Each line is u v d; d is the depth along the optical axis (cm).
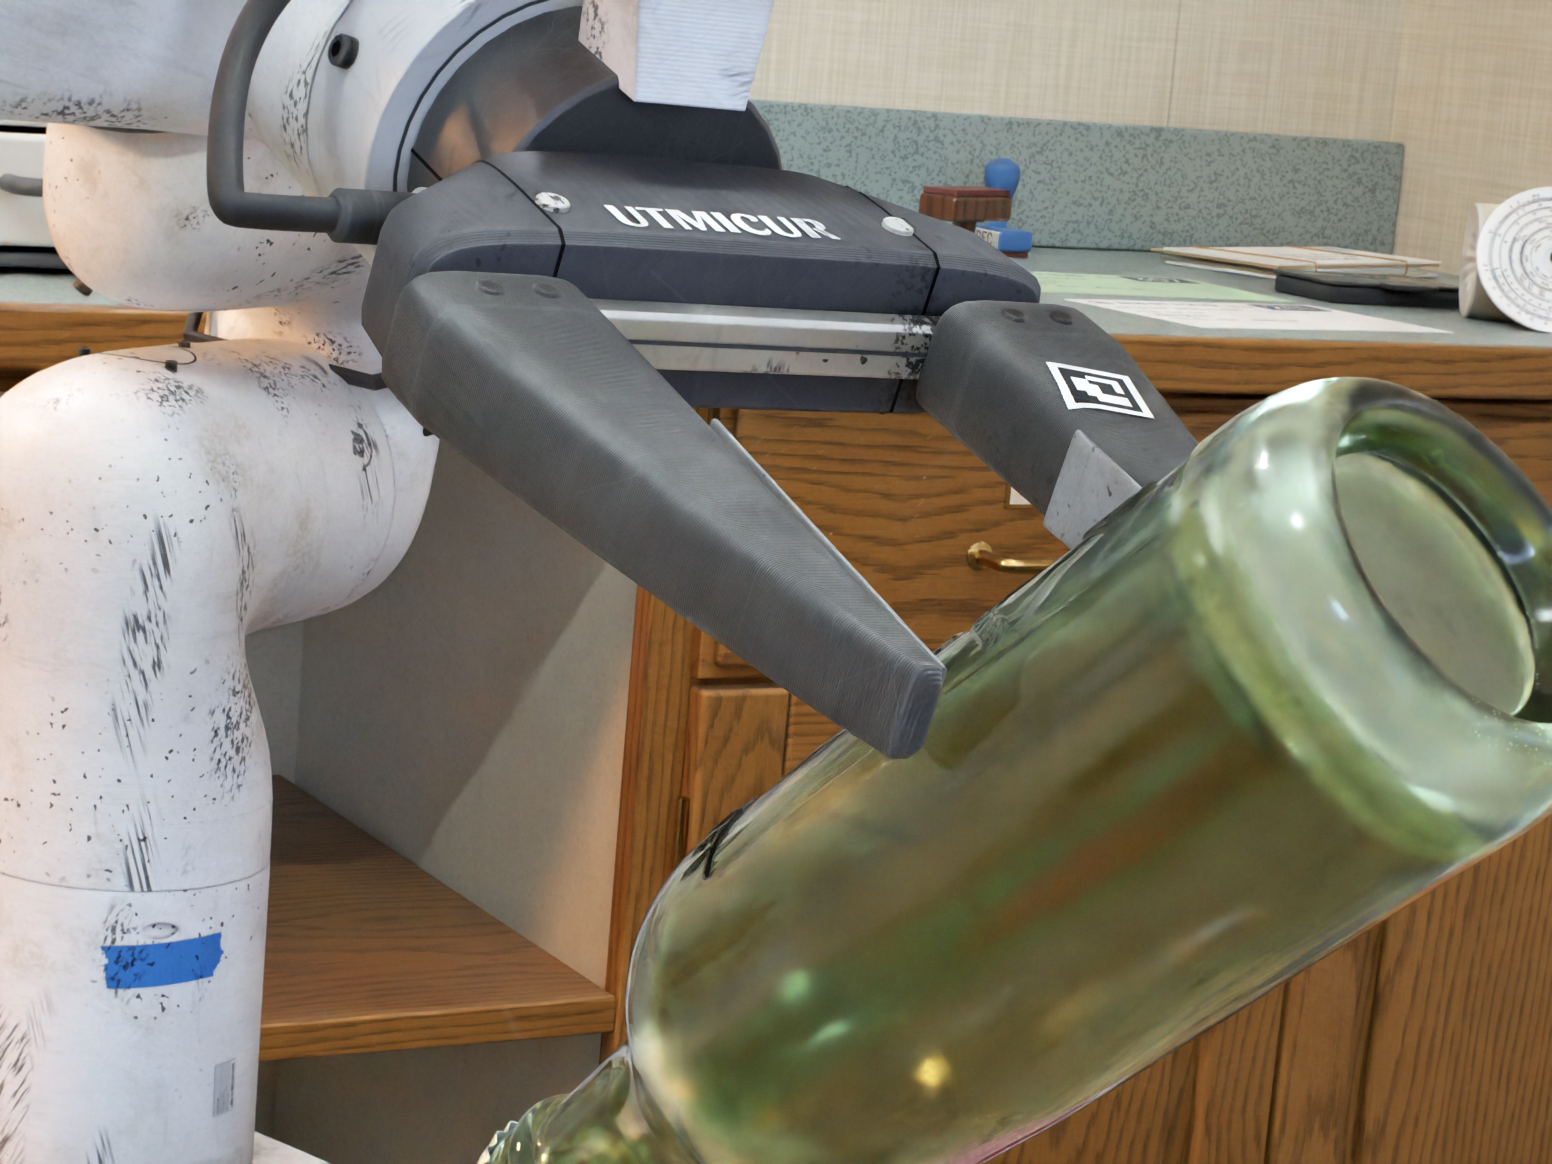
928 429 201.7
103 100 64.0
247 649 244.9
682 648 198.9
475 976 203.3
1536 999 235.2
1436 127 282.5
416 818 229.6
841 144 259.4
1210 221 277.4
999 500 205.2
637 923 201.1
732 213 57.3
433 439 113.6
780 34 257.5
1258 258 260.6
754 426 196.0
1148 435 55.3
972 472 203.8
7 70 62.4
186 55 64.5
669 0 57.3
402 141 60.0
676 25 57.5
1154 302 228.5
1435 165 282.7
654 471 48.9
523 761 215.0
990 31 266.4
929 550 203.4
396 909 215.9
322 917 212.7
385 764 234.0
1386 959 228.0
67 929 104.9
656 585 48.9
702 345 55.9
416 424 112.7
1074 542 54.9
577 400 50.1
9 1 61.6
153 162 100.8
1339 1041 226.7
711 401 57.4
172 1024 106.2
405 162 60.3
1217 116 278.4
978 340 57.3
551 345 51.4
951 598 204.9
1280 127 281.7
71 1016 105.4
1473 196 278.7
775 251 56.5
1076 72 271.0
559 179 56.4
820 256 57.0
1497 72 275.9
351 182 60.7
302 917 212.3
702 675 198.5
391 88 59.5
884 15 261.6
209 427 103.8
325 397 110.1
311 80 61.8
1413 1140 232.2
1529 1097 236.7
